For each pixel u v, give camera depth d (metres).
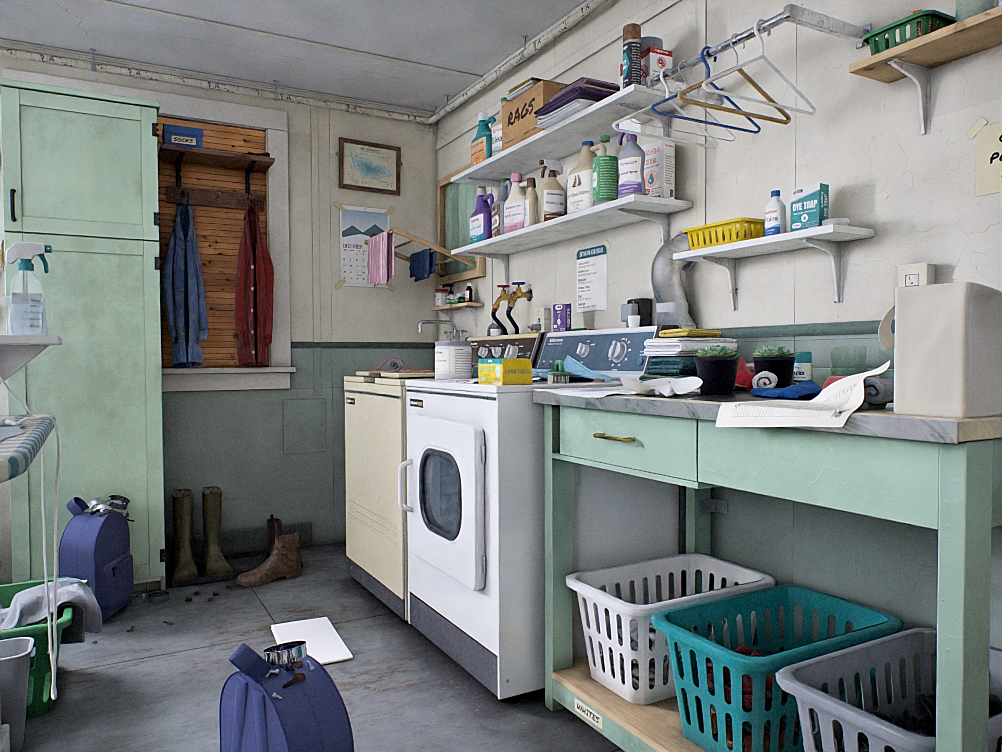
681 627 1.644
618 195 2.387
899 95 1.776
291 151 3.776
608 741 1.891
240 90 3.564
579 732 1.937
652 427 1.658
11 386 2.851
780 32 2.079
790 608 1.918
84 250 2.959
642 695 1.843
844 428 1.194
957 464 1.070
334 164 3.885
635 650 2.000
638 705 1.843
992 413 1.114
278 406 3.775
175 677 2.284
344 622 2.753
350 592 3.106
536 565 2.104
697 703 1.747
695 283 2.391
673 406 1.548
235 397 3.672
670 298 2.358
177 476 3.552
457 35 3.150
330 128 3.870
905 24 1.628
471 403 2.176
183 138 3.359
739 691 1.510
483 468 2.105
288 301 3.767
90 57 3.325
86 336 2.975
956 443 1.039
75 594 2.154
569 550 2.064
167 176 3.500
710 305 2.335
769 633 2.152
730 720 1.590
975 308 1.093
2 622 2.126
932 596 1.728
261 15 2.958
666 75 2.087
